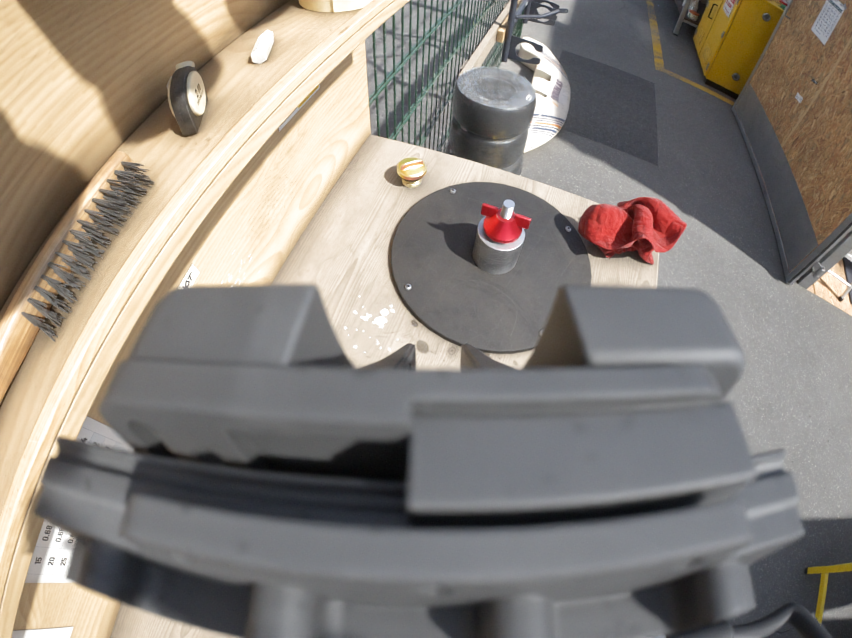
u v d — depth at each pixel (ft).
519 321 2.115
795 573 3.724
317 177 2.266
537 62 5.743
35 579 0.882
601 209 2.152
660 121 7.505
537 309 2.148
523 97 3.898
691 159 7.029
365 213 2.427
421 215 2.389
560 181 6.453
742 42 7.069
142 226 0.826
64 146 0.776
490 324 2.103
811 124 5.081
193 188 0.828
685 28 10.411
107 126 0.889
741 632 0.166
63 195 0.833
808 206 5.274
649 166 6.800
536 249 2.314
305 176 2.133
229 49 1.172
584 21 9.523
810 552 3.830
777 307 5.604
